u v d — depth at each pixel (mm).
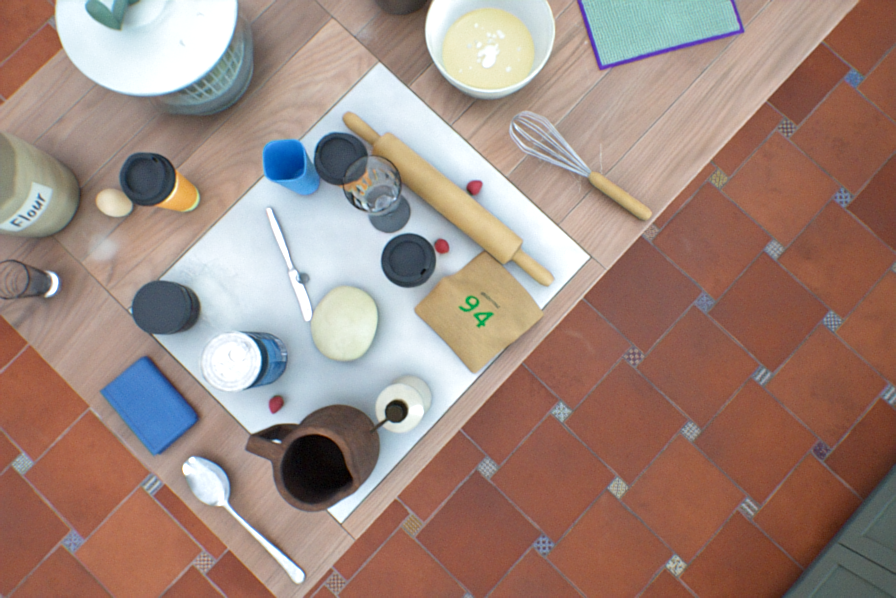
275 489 793
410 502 1683
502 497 1687
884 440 1713
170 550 1663
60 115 843
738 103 854
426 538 1673
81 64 690
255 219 830
